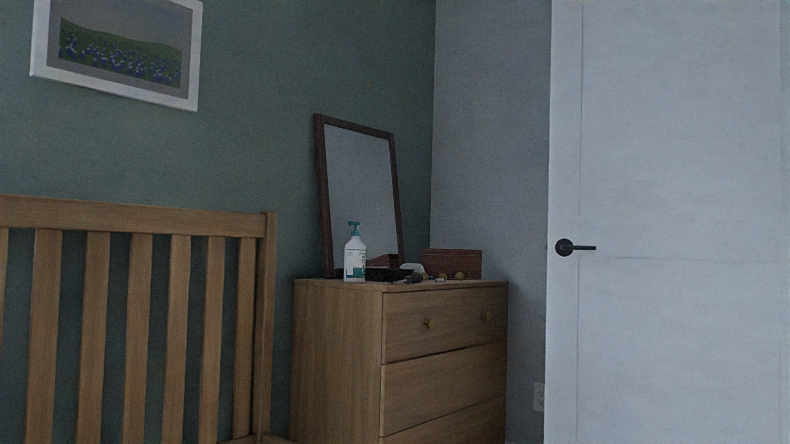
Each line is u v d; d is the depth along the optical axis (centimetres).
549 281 214.2
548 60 248.4
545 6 250.5
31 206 142.3
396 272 207.1
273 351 208.1
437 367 206.0
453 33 279.4
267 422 196.4
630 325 203.3
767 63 190.8
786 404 183.3
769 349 186.6
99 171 161.6
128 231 160.9
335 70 232.8
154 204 173.9
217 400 183.4
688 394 195.1
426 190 279.9
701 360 194.1
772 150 189.0
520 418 247.9
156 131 174.5
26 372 147.4
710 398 192.5
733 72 194.6
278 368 209.8
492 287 236.0
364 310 189.9
